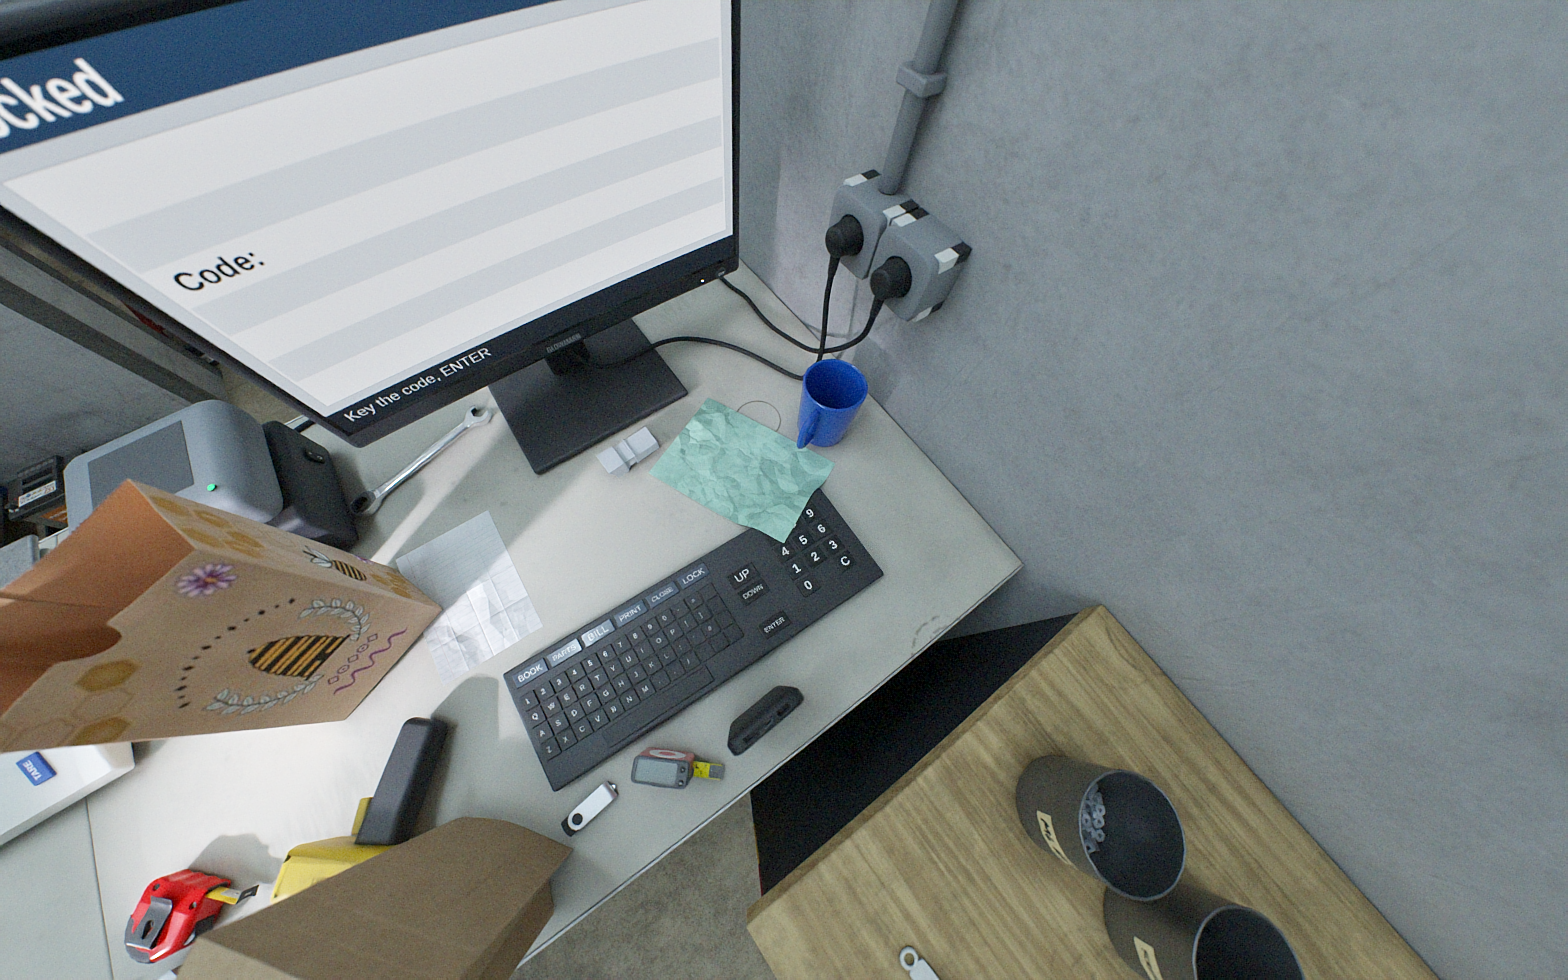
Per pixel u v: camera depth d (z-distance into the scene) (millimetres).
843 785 509
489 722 448
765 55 446
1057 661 439
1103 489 398
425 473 550
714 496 555
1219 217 240
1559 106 146
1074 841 317
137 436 390
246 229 277
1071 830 319
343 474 544
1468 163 167
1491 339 184
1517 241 167
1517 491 199
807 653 490
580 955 1050
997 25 275
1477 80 156
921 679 702
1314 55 184
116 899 372
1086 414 374
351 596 370
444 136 301
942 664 698
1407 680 273
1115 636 452
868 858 369
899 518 556
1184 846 308
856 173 437
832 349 543
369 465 550
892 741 535
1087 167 279
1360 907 366
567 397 587
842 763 584
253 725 349
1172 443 326
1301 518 280
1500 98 154
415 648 471
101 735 256
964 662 629
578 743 431
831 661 488
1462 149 166
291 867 338
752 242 667
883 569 530
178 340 1694
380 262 339
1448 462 213
